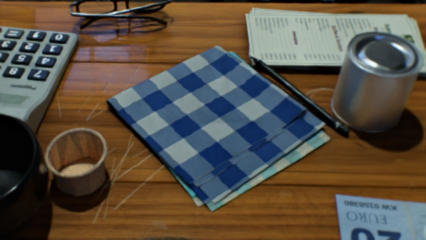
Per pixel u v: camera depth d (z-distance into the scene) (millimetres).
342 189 521
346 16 707
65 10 749
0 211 432
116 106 593
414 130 575
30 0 2140
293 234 486
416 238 480
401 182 526
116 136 576
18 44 673
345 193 517
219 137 561
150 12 742
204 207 508
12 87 609
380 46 554
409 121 585
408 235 483
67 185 508
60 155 538
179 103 598
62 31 714
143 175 537
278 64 639
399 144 561
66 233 490
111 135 577
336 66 640
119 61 667
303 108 579
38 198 467
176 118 582
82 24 724
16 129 504
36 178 456
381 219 495
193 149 549
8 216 441
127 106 594
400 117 586
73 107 609
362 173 535
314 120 577
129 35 705
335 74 643
